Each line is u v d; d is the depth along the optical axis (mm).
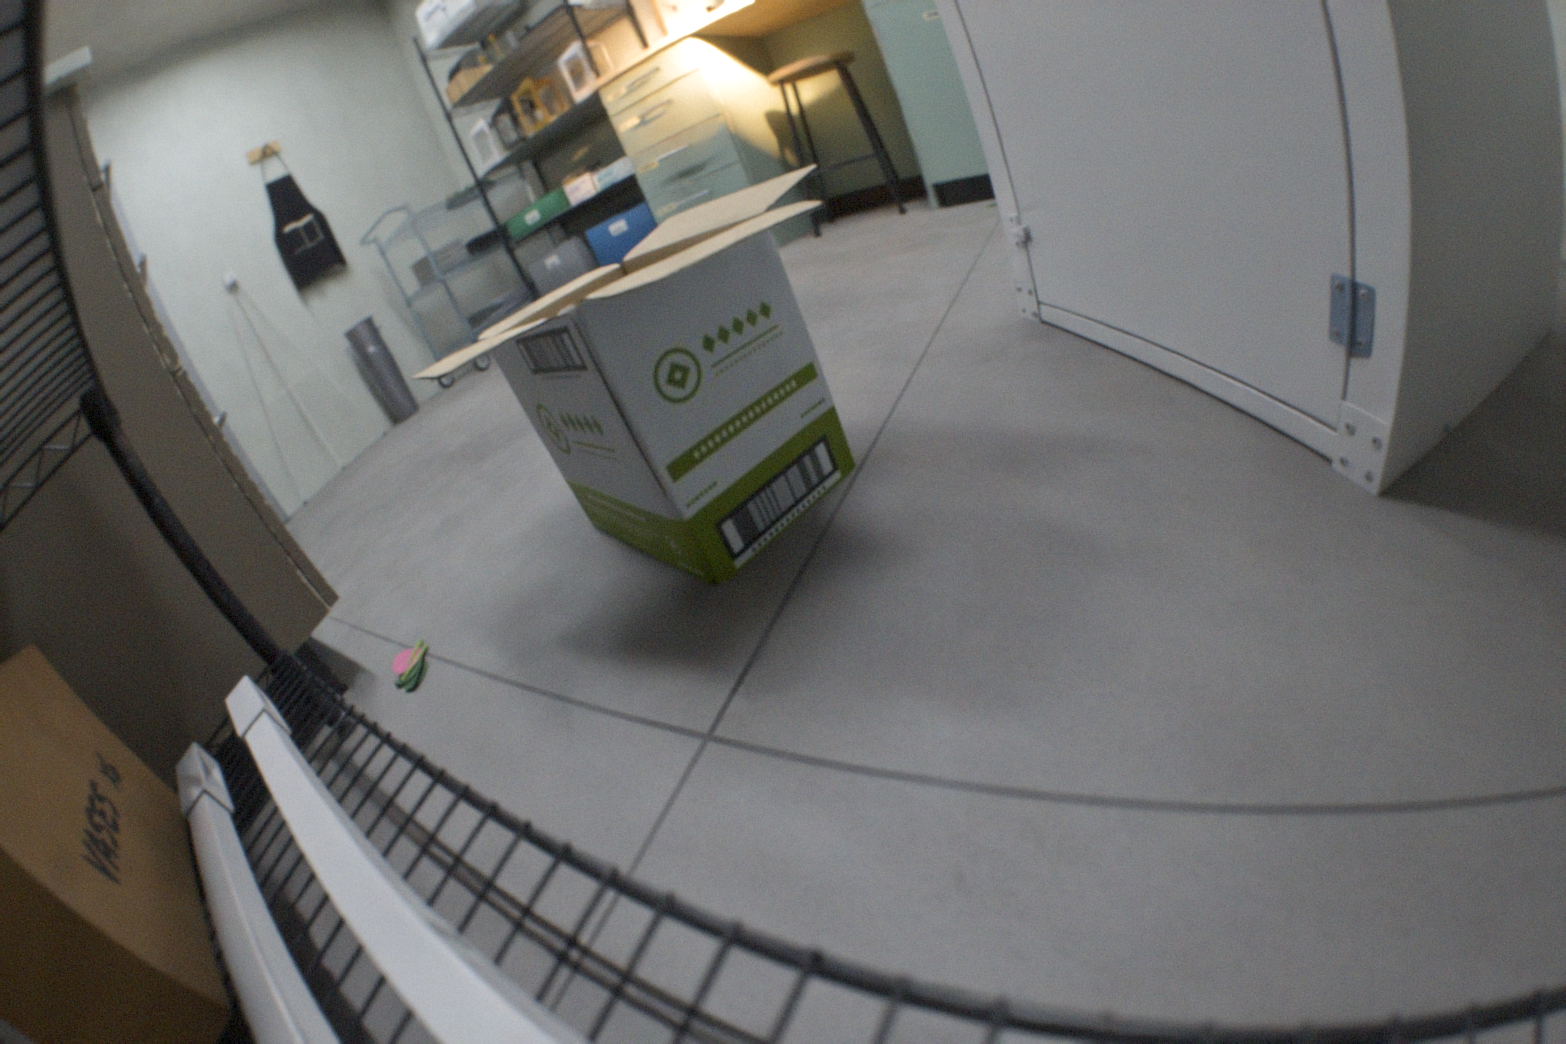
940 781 286
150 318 327
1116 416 478
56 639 248
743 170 1776
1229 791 217
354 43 1894
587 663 464
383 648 632
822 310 1051
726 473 457
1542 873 89
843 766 314
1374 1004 111
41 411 180
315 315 2180
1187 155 328
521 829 194
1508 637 173
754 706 371
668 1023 222
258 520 475
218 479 428
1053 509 416
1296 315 309
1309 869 171
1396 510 277
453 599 657
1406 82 131
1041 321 695
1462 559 223
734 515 472
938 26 1227
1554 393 245
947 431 553
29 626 218
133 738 321
